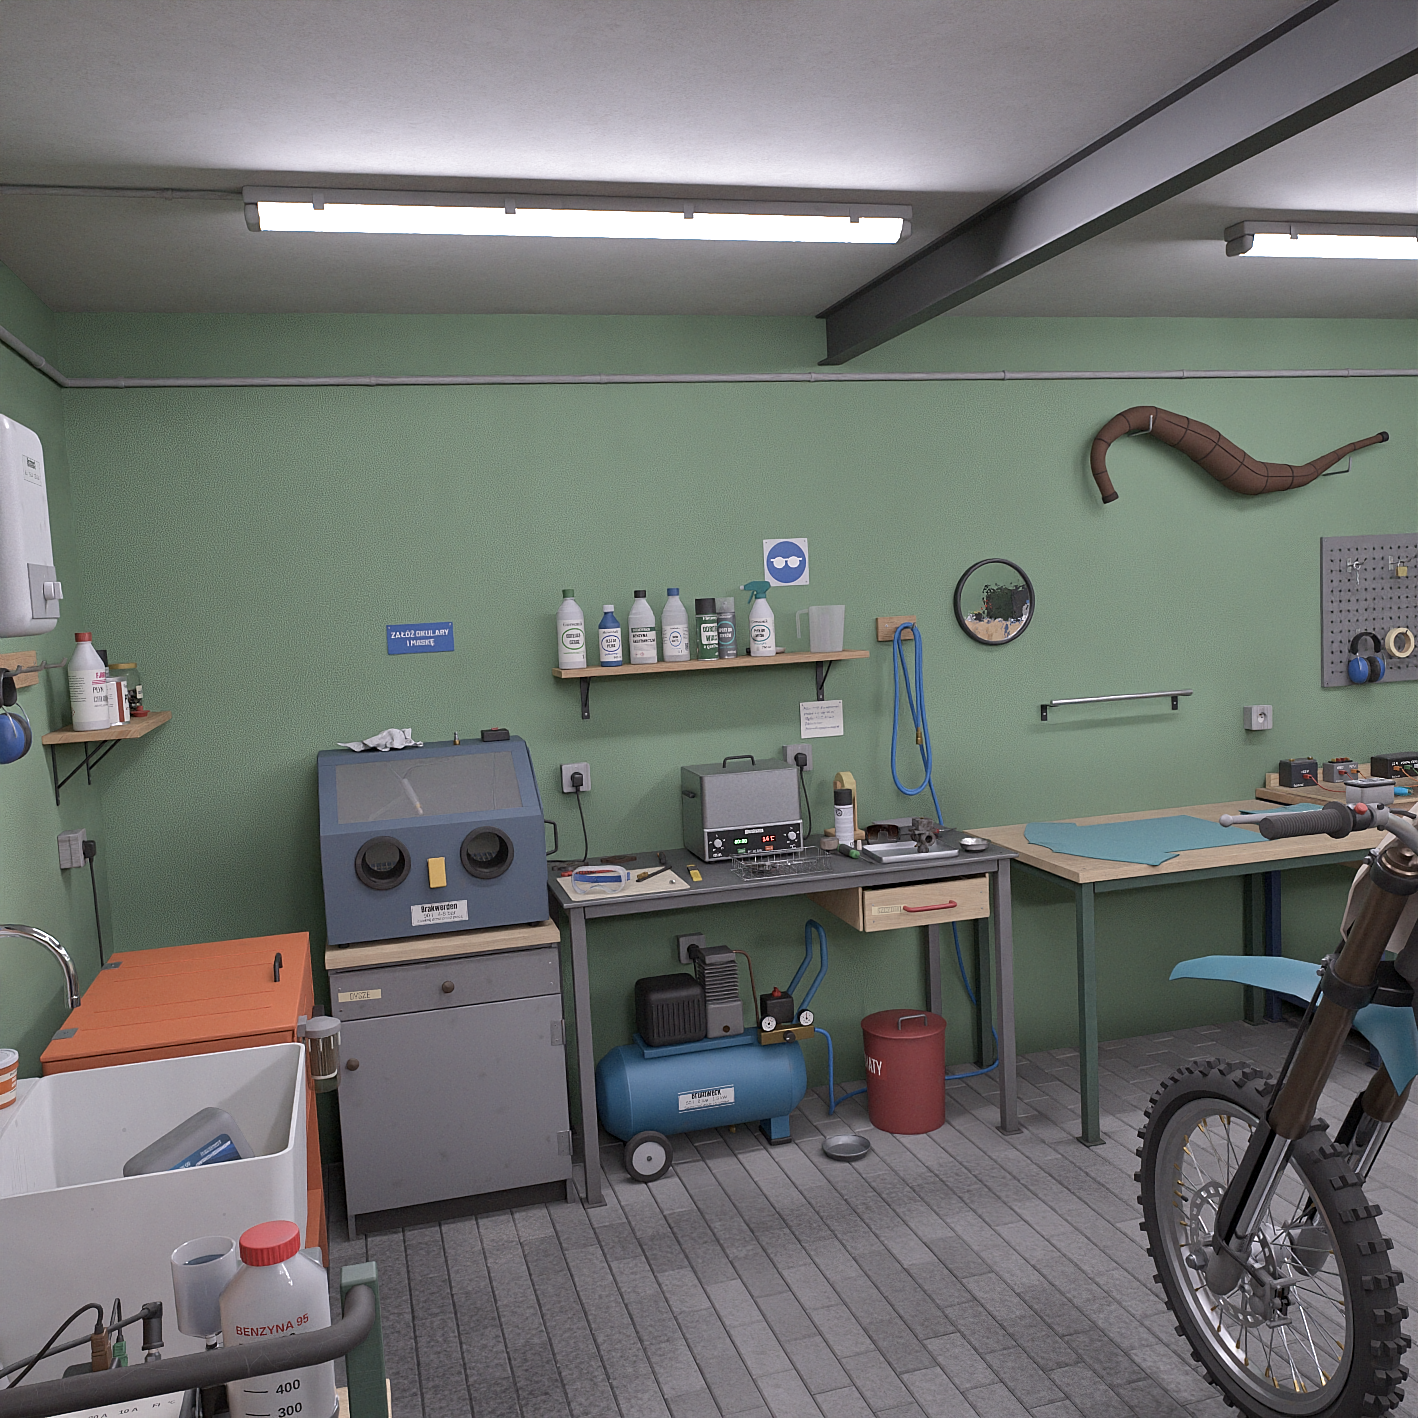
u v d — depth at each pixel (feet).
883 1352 9.484
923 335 14.230
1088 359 14.776
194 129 7.682
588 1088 11.888
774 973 14.329
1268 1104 7.336
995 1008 15.083
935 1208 11.606
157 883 12.578
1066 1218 11.311
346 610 12.850
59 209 9.031
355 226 8.991
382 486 12.852
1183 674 15.411
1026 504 14.708
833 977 14.518
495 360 13.048
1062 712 15.025
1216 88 7.612
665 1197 12.085
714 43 6.853
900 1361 9.357
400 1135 11.533
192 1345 6.734
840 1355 9.469
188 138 7.821
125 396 12.184
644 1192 12.216
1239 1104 7.967
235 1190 6.686
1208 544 15.368
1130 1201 11.555
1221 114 7.586
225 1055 8.356
